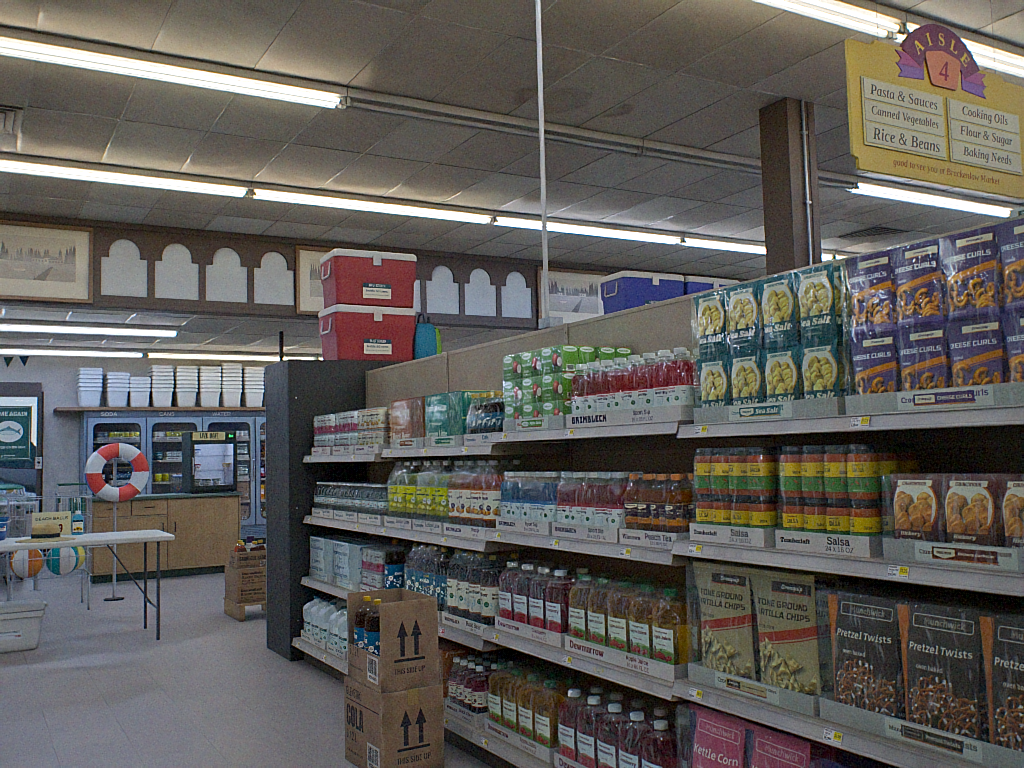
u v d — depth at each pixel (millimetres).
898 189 9047
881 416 2319
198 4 5156
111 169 7877
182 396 13951
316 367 6220
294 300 10598
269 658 6108
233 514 10894
